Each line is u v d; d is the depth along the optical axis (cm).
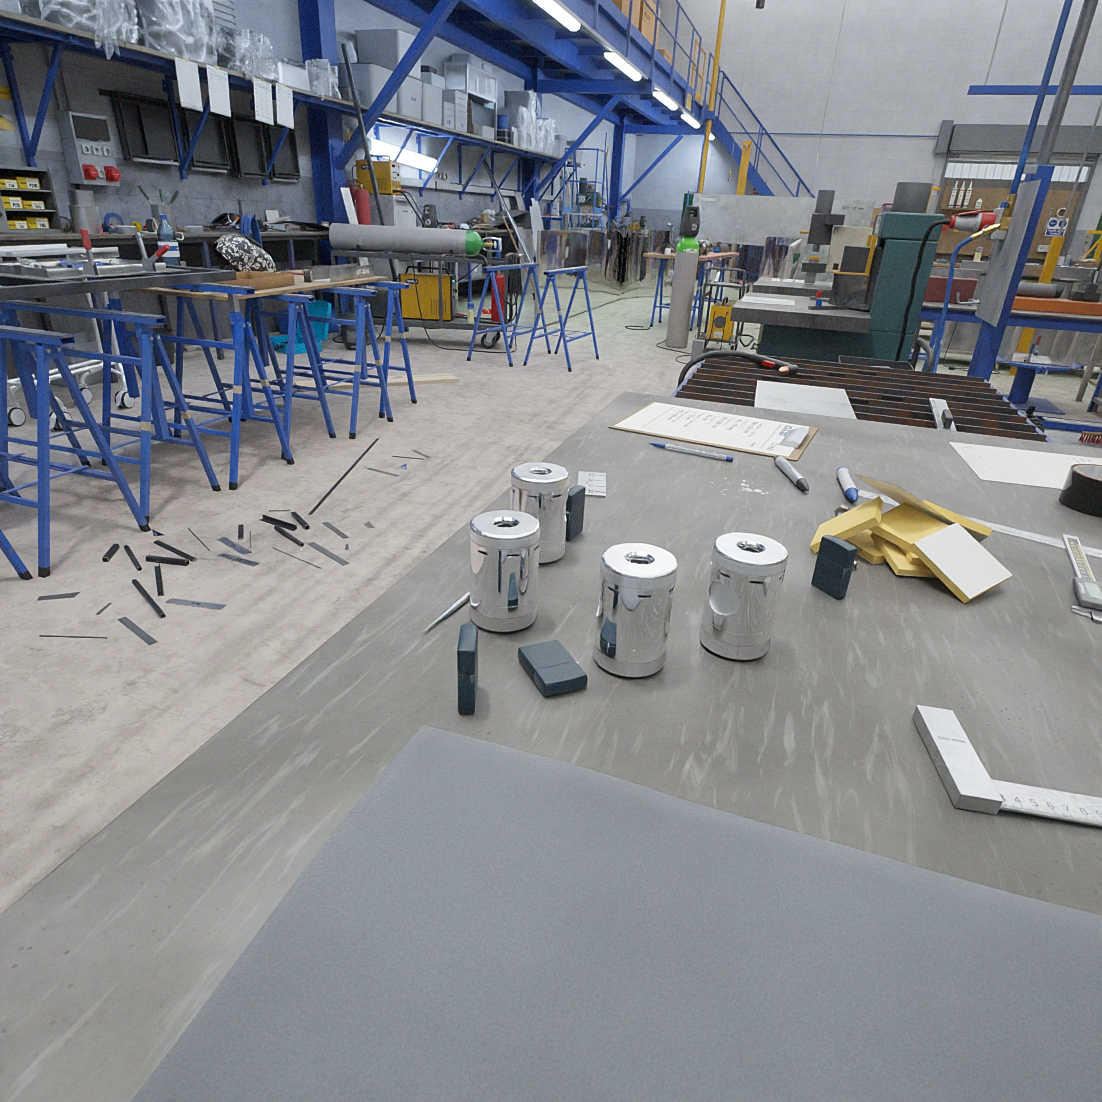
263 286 356.6
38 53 470.6
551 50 992.6
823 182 1813.0
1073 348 540.4
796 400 194.2
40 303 291.6
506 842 41.3
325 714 51.4
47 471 242.8
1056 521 93.3
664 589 54.0
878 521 76.5
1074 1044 32.4
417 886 38.4
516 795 44.7
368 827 41.8
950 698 56.7
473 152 1062.0
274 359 447.8
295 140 698.0
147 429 285.3
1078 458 120.4
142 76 542.8
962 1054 31.8
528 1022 32.2
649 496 94.6
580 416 481.5
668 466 106.4
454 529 302.7
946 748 49.2
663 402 143.2
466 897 37.9
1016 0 1565.5
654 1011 32.9
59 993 32.7
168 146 566.3
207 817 42.4
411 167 912.5
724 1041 31.8
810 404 190.7
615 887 38.9
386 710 52.1
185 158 582.3
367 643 59.9
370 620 63.2
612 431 122.2
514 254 662.0
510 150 1050.6
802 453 115.7
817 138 1780.8
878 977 34.9
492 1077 30.1
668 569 54.0
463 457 390.7
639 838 42.0
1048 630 67.3
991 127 1637.4
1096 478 95.1
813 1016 33.0
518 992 33.4
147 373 281.0
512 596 60.5
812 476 105.3
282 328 716.7
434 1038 31.4
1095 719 55.1
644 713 53.2
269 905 37.3
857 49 1687.2
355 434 411.9
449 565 73.6
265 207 686.4
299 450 388.3
